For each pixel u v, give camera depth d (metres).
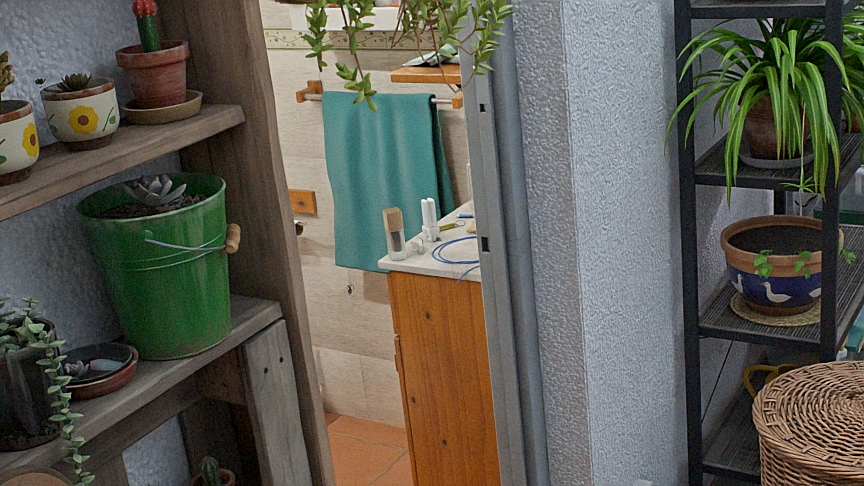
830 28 2.198
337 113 3.078
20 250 1.029
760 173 2.447
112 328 1.133
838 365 2.396
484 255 2.168
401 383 2.630
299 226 3.362
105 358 1.063
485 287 2.194
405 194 3.064
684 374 2.752
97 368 1.042
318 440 1.227
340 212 3.197
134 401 1.006
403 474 3.252
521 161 2.098
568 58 2.004
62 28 1.046
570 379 2.236
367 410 3.560
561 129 2.048
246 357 1.132
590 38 2.077
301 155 3.326
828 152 2.286
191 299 1.043
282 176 1.136
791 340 2.498
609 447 2.359
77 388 0.992
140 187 1.037
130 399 1.001
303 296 1.181
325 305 3.492
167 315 1.040
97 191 1.093
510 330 2.184
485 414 2.523
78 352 1.063
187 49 1.066
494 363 2.249
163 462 1.214
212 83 1.119
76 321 1.092
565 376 2.239
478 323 2.441
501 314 2.181
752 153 2.504
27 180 0.918
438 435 2.623
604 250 2.234
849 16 2.342
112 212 1.092
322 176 3.311
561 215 2.113
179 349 1.058
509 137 2.048
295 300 1.171
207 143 1.153
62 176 0.923
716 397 3.011
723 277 2.958
